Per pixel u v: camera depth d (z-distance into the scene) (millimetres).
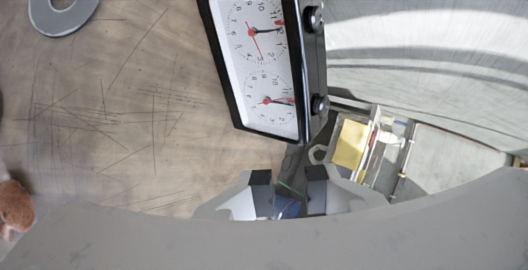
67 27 71
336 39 665
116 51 113
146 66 135
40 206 79
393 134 1465
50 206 87
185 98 173
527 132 342
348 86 1280
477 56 304
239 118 217
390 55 605
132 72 128
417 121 1396
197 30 160
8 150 55
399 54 565
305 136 177
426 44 421
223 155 231
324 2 317
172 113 166
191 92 176
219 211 63
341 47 718
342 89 1431
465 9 208
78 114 102
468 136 1063
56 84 83
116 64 116
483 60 296
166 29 138
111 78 116
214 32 160
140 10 115
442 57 429
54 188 91
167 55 146
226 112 217
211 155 217
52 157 89
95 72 105
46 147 84
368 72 872
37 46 62
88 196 117
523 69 170
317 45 143
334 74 1124
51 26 61
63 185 98
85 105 105
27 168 70
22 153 66
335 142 1329
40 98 74
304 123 169
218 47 169
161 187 175
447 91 621
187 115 179
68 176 101
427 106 949
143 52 130
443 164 1212
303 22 120
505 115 422
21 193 59
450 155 1178
